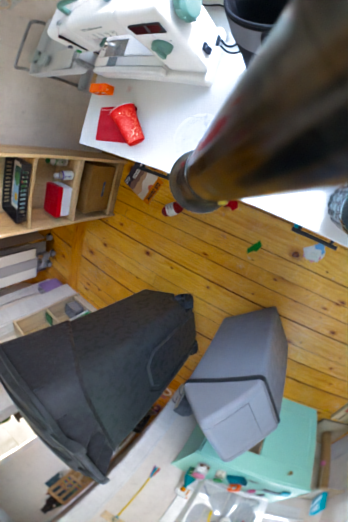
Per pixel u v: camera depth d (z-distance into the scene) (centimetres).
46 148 121.5
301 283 108.1
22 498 118.0
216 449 51.1
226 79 47.4
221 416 54.5
